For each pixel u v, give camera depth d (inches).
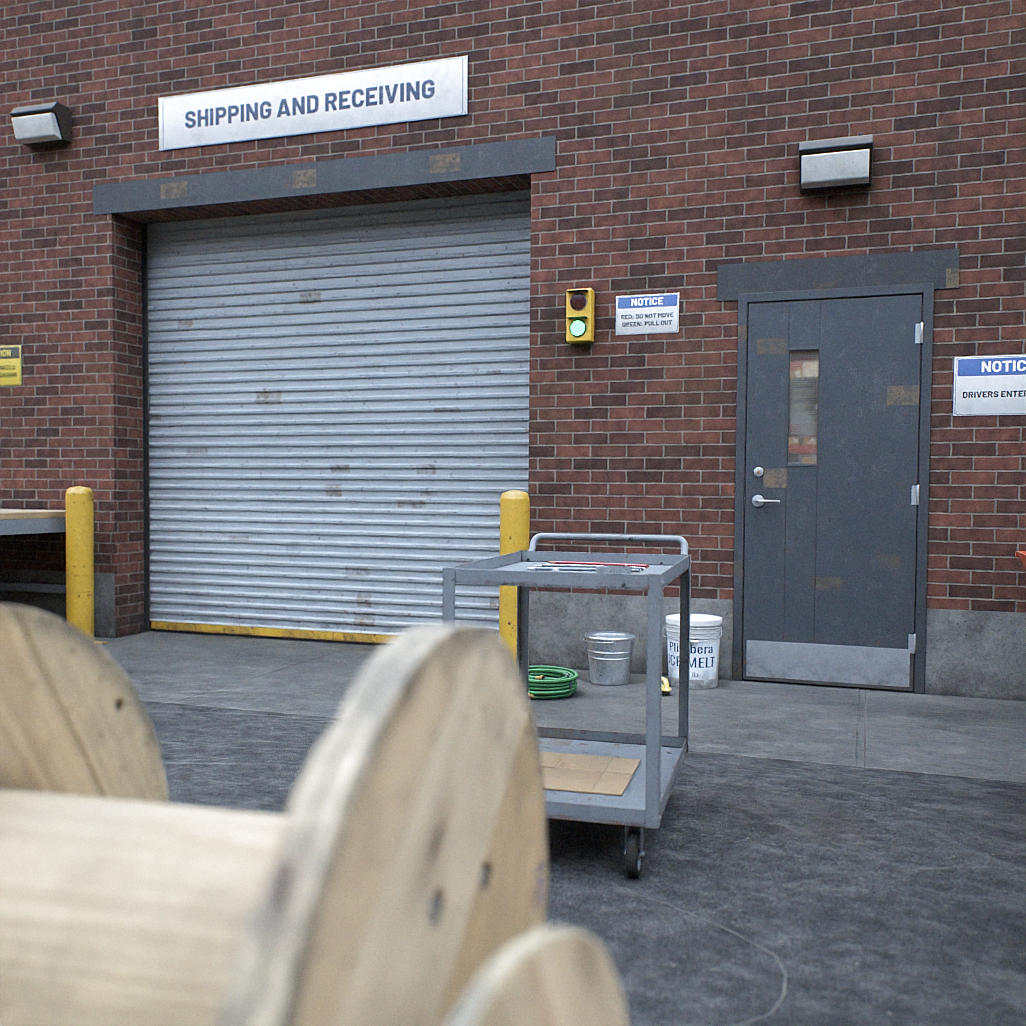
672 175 223.01
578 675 226.31
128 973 40.27
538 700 199.48
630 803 113.50
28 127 272.43
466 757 45.22
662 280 224.44
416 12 241.61
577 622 233.31
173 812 48.59
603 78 227.37
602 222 228.46
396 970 37.47
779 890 106.42
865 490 211.98
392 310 262.60
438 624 44.98
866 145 203.70
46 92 277.80
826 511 214.65
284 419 274.11
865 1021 80.65
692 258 222.14
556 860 114.25
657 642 105.49
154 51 266.03
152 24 265.95
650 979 86.98
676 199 222.88
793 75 214.12
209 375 281.44
